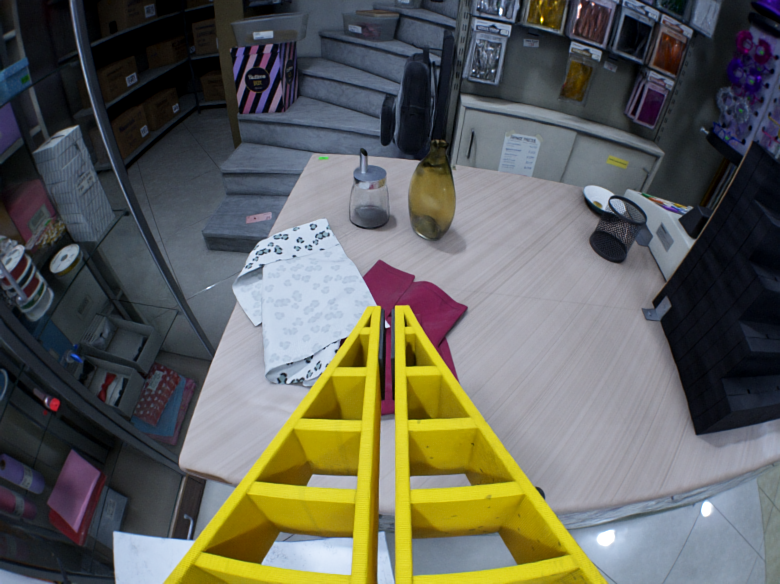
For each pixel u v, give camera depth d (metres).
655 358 0.451
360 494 0.055
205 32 2.581
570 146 1.256
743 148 0.834
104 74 1.769
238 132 2.140
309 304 0.468
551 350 0.455
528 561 0.054
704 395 0.364
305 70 1.860
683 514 0.982
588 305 0.513
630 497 0.320
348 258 0.538
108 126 0.506
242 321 0.455
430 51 1.515
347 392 0.084
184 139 2.788
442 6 1.440
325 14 1.859
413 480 0.340
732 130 0.869
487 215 0.641
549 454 0.360
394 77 1.697
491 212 0.649
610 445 0.365
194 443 0.340
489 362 0.439
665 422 0.381
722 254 0.356
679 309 0.450
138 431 0.704
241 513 0.052
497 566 0.937
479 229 0.612
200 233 1.907
